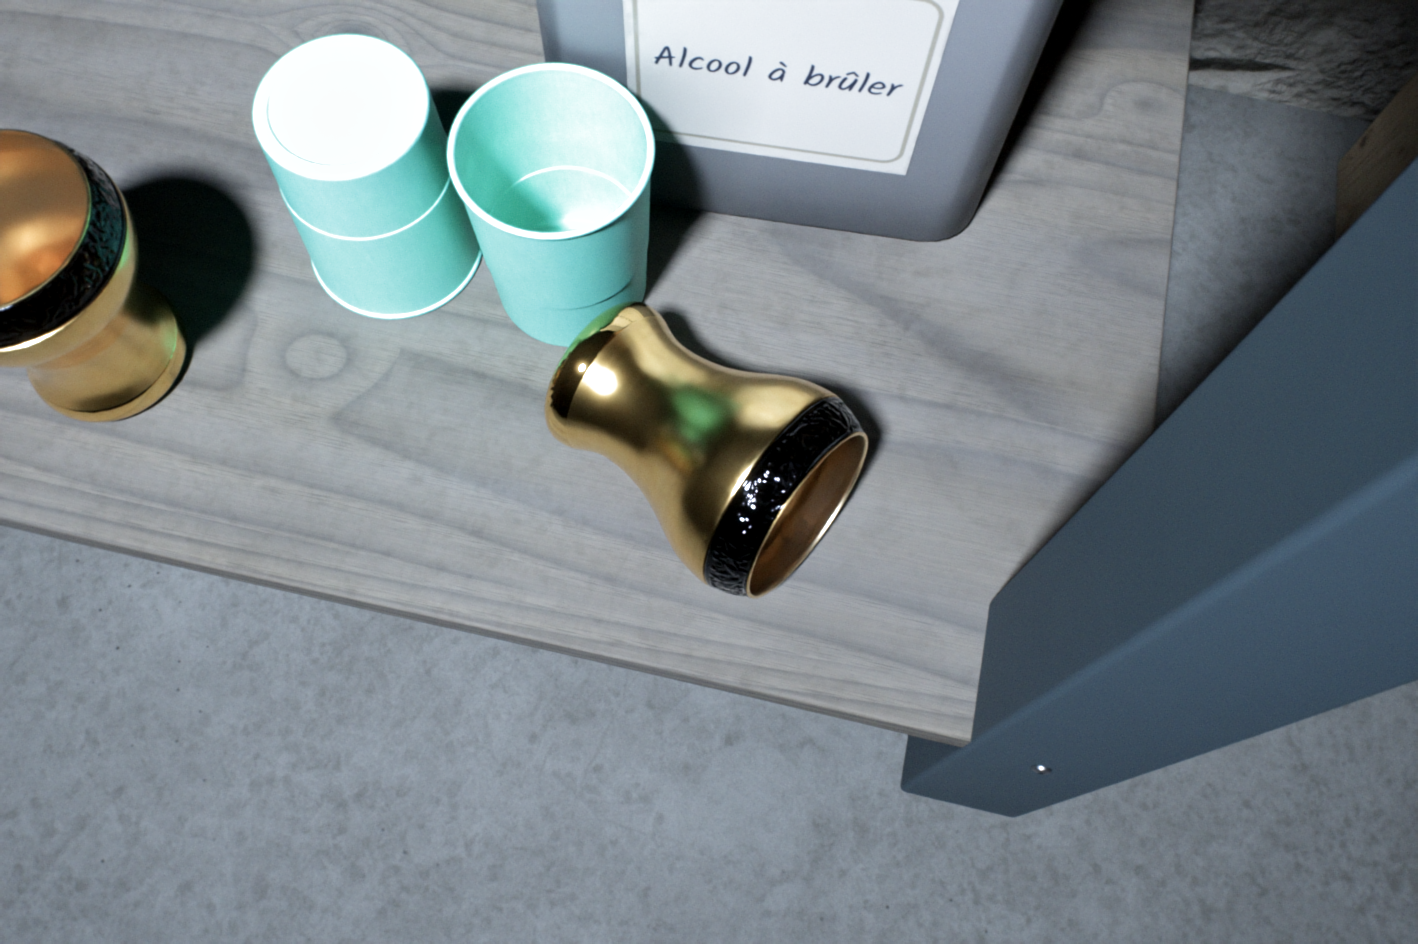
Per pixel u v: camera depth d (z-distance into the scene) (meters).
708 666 0.476
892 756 0.622
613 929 0.591
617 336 0.456
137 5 0.585
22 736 0.618
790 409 0.425
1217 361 0.706
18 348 0.419
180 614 0.642
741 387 0.438
